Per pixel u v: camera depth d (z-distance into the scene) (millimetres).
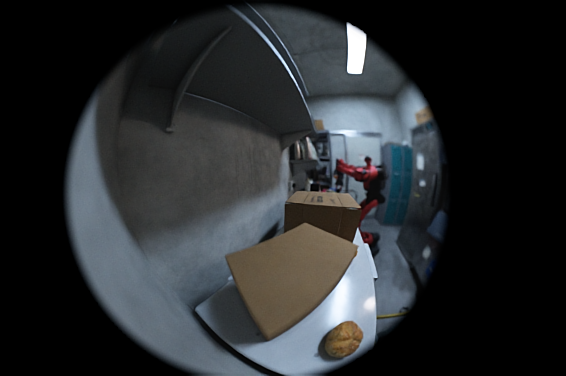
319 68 877
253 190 540
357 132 1533
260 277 172
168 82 124
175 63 78
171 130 198
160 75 88
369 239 849
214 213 360
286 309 100
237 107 356
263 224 645
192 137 266
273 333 63
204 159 313
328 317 123
